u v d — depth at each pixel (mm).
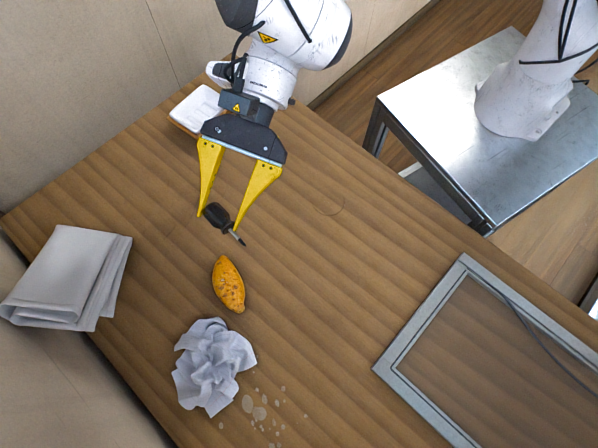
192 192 772
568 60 619
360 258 715
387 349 637
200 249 721
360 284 695
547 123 795
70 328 517
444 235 736
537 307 679
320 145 822
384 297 685
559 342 643
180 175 789
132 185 778
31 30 647
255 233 735
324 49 454
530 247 1441
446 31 1926
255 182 562
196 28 912
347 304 679
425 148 779
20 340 485
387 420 603
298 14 419
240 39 434
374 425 600
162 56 890
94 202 761
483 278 689
